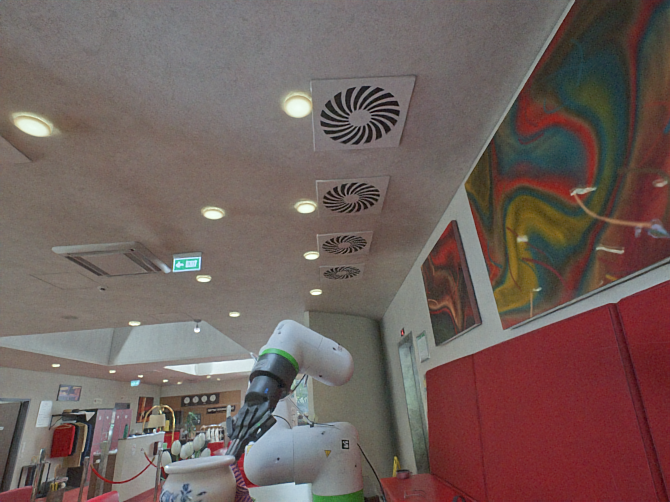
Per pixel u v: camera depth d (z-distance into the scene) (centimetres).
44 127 181.7
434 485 283.9
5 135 187.4
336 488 90.0
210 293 454.9
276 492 146.5
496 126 213.6
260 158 222.4
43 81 160.6
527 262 182.3
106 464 642.9
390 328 600.4
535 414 167.9
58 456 900.0
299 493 140.8
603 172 130.6
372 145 218.7
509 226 197.0
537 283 175.1
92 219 269.8
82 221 271.2
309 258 371.4
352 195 269.0
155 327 954.6
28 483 812.6
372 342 654.9
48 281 372.2
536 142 168.2
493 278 219.3
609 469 122.5
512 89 189.3
